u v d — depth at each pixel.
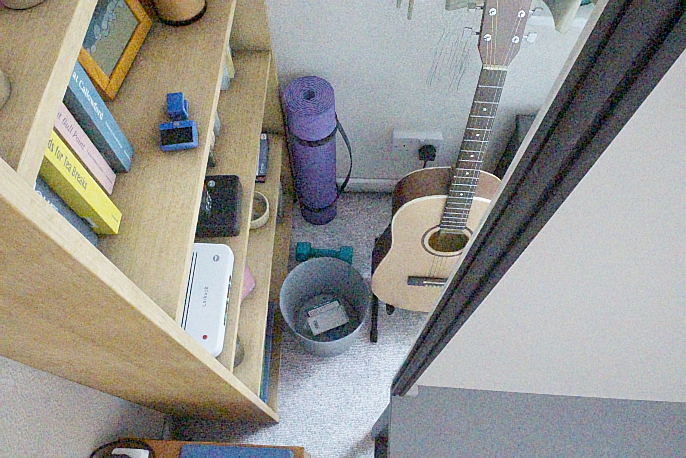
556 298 0.407
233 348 0.887
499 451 0.786
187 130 0.665
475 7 0.864
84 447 1.001
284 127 1.443
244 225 0.984
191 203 0.642
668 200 0.260
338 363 1.601
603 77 0.159
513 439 0.794
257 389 1.163
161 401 1.134
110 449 1.118
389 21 1.173
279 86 1.387
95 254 0.379
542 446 0.789
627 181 0.247
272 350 1.549
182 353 0.632
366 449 1.495
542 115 0.210
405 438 0.795
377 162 1.710
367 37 1.219
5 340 0.614
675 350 0.525
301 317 1.662
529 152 0.224
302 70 1.329
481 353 0.597
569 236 0.306
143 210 0.638
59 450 0.909
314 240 1.779
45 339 0.596
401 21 1.171
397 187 1.265
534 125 0.219
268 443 1.502
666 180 0.243
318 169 1.474
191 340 0.627
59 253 0.343
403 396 0.822
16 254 0.348
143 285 0.597
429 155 1.555
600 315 0.437
